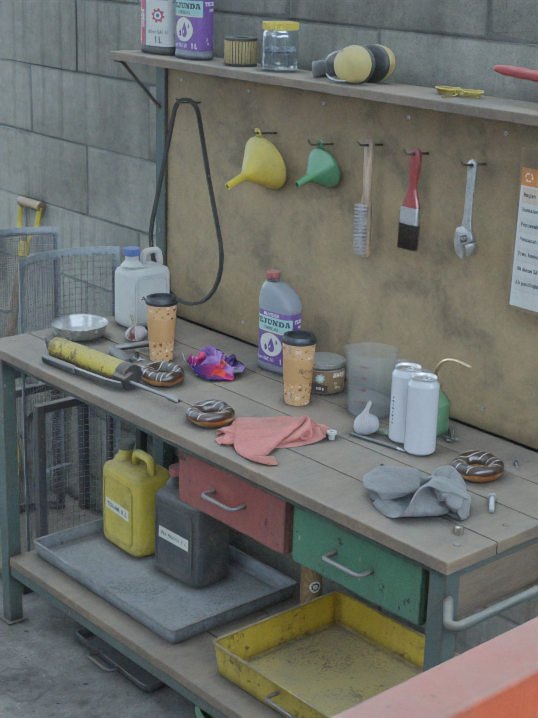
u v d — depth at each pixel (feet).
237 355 11.146
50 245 13.864
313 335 9.925
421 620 8.041
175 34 11.064
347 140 10.134
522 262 8.893
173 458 12.842
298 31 10.482
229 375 10.553
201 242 11.734
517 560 8.435
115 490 11.864
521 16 8.851
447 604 7.683
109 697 10.931
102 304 12.584
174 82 11.607
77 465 14.276
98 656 11.521
